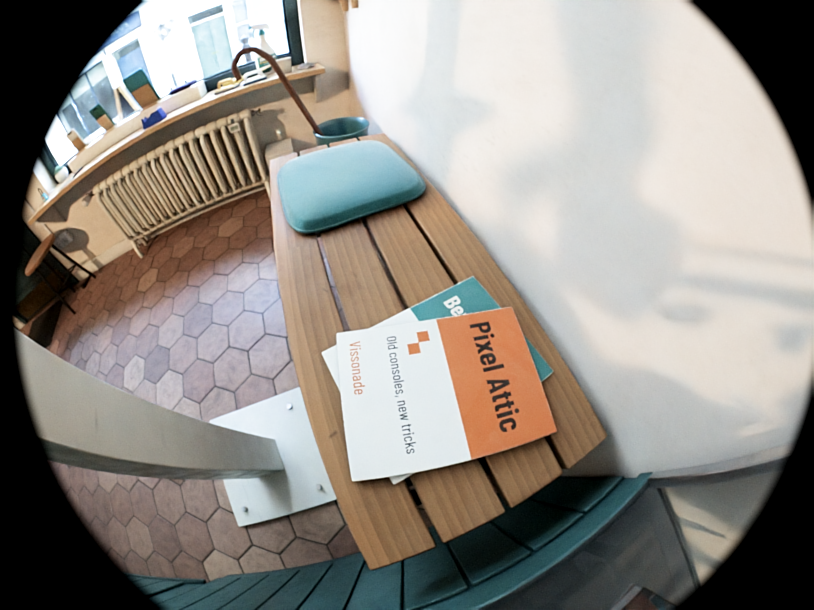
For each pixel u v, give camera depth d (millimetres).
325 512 582
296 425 706
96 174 673
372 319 415
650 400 264
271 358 829
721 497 139
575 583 173
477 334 397
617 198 245
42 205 434
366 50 727
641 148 191
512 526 362
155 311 887
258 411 715
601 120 218
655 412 257
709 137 119
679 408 219
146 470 217
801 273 70
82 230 787
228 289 973
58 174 483
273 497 577
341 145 680
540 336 410
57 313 784
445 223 543
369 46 690
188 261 1053
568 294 378
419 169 727
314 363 370
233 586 314
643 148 189
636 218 231
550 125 287
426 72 484
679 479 187
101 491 408
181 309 905
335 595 277
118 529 352
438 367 367
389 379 354
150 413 254
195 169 973
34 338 640
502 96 337
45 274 697
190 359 792
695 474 166
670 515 201
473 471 298
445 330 399
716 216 142
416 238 515
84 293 899
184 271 1018
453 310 424
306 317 411
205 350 819
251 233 1157
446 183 616
